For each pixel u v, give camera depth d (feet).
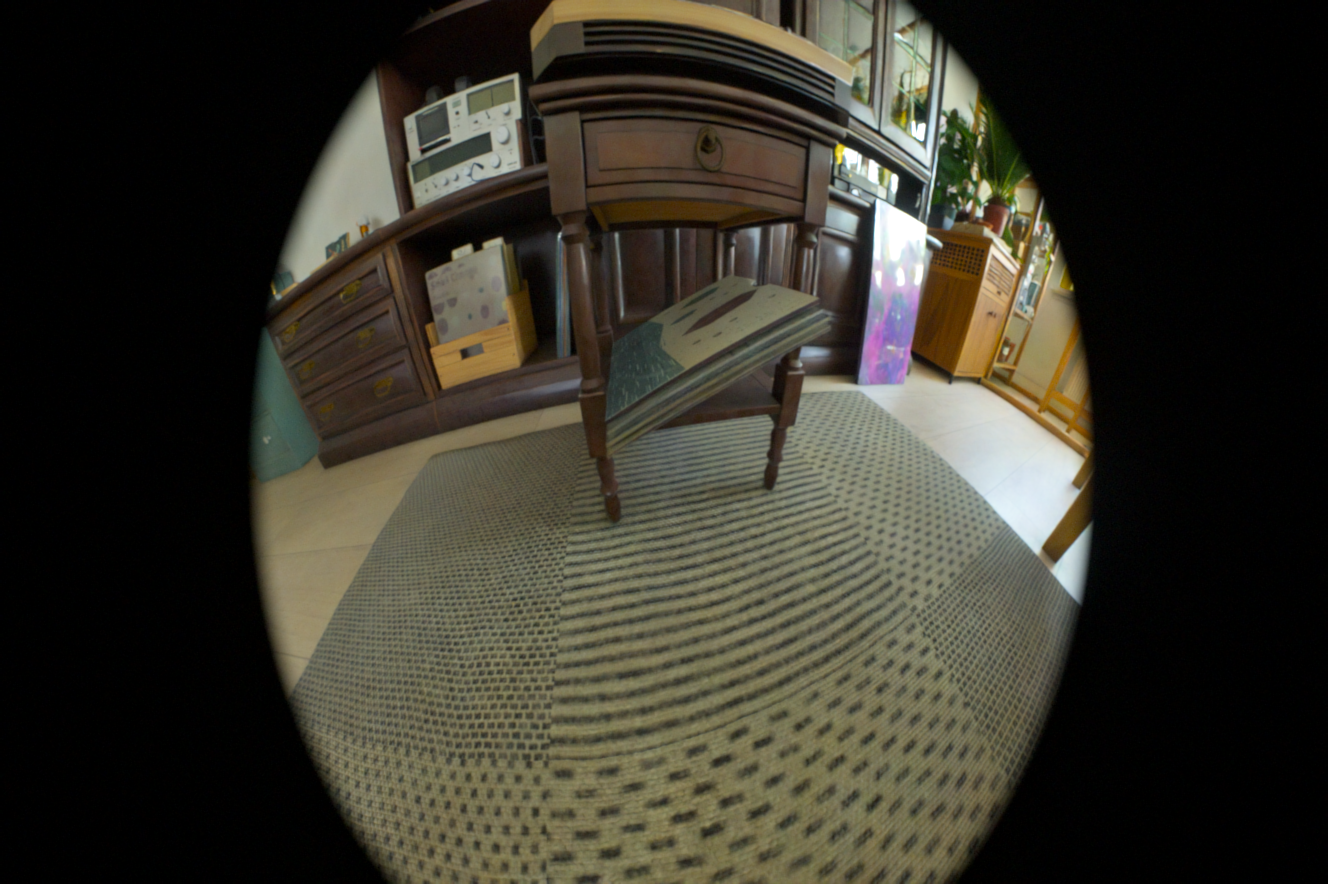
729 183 0.777
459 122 1.417
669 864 0.491
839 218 2.258
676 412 0.923
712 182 0.770
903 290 2.567
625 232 2.083
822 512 1.468
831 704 0.767
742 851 0.503
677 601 1.138
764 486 1.635
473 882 0.374
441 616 0.995
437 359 2.170
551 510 1.550
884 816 0.471
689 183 0.768
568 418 2.444
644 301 2.427
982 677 0.634
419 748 0.589
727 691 0.859
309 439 2.262
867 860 0.405
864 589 1.080
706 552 1.323
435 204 1.429
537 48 0.439
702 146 0.692
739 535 1.390
